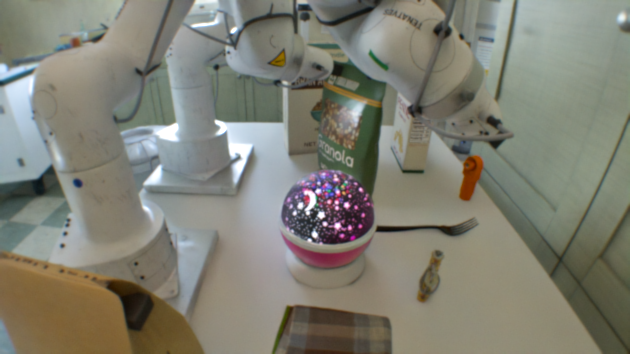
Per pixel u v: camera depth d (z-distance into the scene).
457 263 0.421
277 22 0.361
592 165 0.383
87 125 0.239
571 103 0.434
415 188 0.604
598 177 0.370
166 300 0.330
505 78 0.638
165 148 0.577
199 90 0.536
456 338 0.313
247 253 0.435
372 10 0.264
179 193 0.565
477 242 0.460
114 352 0.108
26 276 0.106
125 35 0.305
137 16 0.300
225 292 0.370
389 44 0.223
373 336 0.311
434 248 0.451
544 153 0.510
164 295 0.331
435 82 0.239
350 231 0.340
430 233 0.482
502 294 0.365
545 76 0.498
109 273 0.288
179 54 0.490
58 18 2.352
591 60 0.381
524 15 0.544
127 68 0.293
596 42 0.366
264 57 0.370
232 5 0.349
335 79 0.538
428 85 0.242
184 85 0.520
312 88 0.654
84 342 0.108
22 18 2.316
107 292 0.103
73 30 2.422
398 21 0.216
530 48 0.537
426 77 0.227
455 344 0.306
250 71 0.415
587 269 0.377
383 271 0.411
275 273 0.404
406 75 0.238
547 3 0.468
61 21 2.369
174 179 0.576
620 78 0.323
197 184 0.563
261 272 0.404
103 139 0.258
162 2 0.298
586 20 0.380
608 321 0.321
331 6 0.269
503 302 0.353
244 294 0.370
